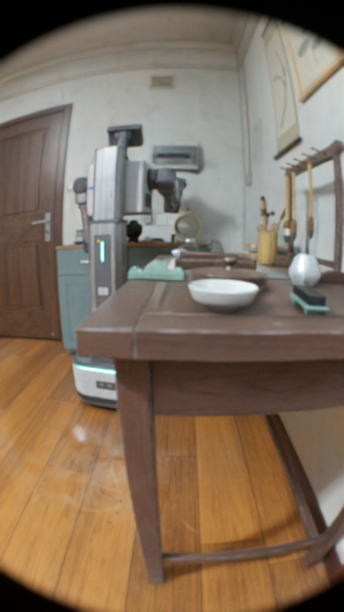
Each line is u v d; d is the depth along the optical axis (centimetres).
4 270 218.2
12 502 71.3
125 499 84.3
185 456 109.1
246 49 130.6
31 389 152.6
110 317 31.1
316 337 27.3
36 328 231.5
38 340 231.2
